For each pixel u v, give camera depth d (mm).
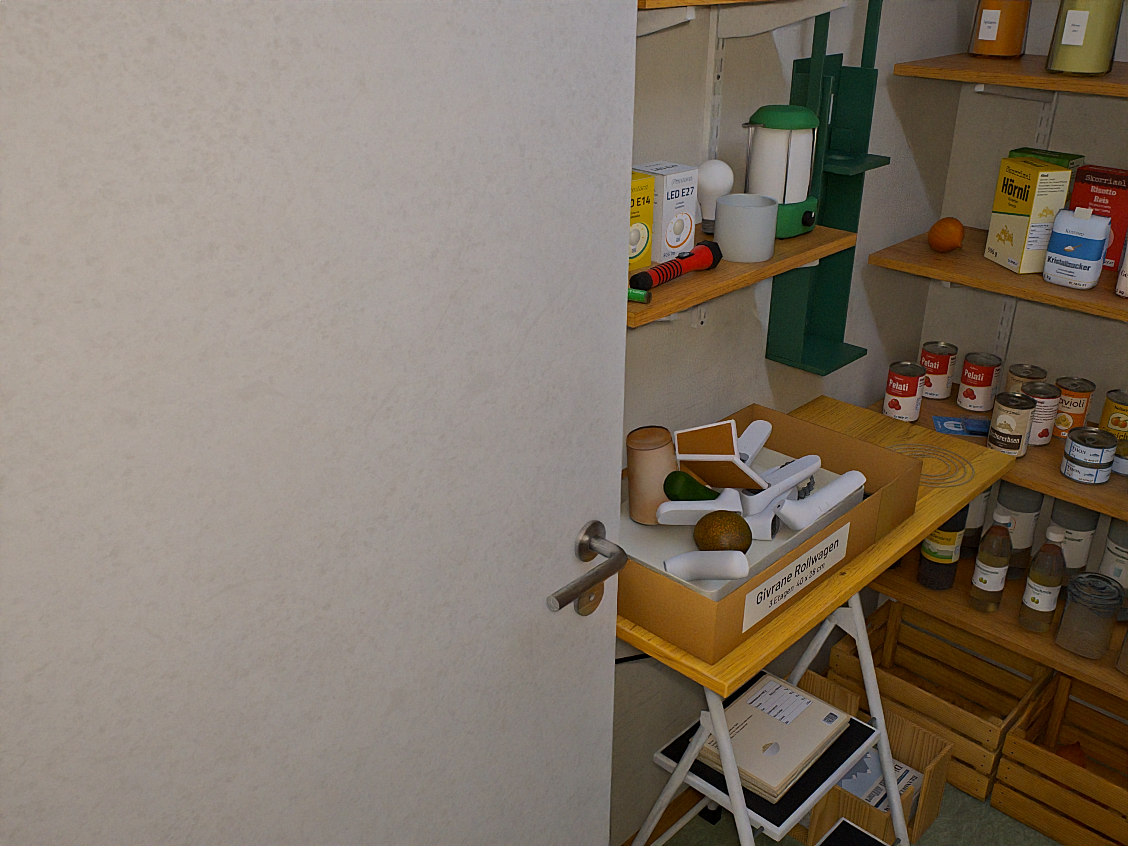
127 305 725
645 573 1365
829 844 1872
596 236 1088
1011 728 2181
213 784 912
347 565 957
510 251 998
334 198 829
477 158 931
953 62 1904
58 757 789
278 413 849
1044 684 2345
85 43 655
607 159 1066
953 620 2150
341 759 1028
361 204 850
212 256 763
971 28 2116
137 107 691
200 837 919
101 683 798
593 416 1177
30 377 690
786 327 1861
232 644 883
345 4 786
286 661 935
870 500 1540
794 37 1679
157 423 769
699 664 1334
